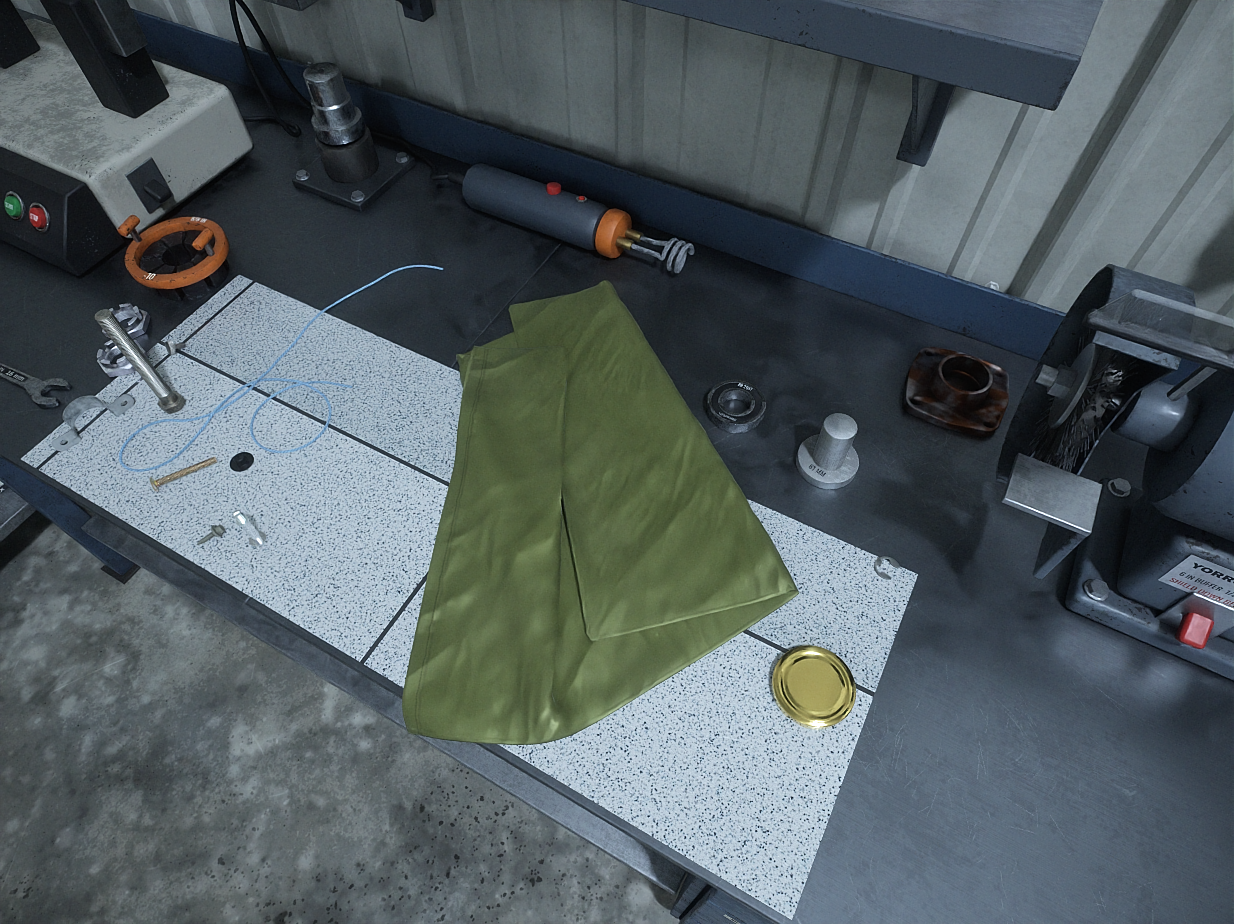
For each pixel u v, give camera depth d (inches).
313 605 27.59
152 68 37.47
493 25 37.00
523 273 37.25
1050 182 29.71
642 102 35.91
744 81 32.81
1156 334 17.77
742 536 28.52
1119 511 28.11
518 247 38.31
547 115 39.47
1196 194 27.40
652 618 26.97
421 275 37.26
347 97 38.05
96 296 36.74
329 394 33.08
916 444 31.26
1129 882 22.40
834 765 24.29
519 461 30.58
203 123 39.07
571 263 37.60
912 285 33.91
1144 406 22.15
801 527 29.11
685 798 23.80
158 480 30.19
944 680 25.81
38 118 37.95
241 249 38.50
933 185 32.11
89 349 34.81
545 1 34.66
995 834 23.16
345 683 54.01
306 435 31.86
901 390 32.85
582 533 28.78
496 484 29.61
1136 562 25.16
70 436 31.40
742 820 23.43
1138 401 22.22
